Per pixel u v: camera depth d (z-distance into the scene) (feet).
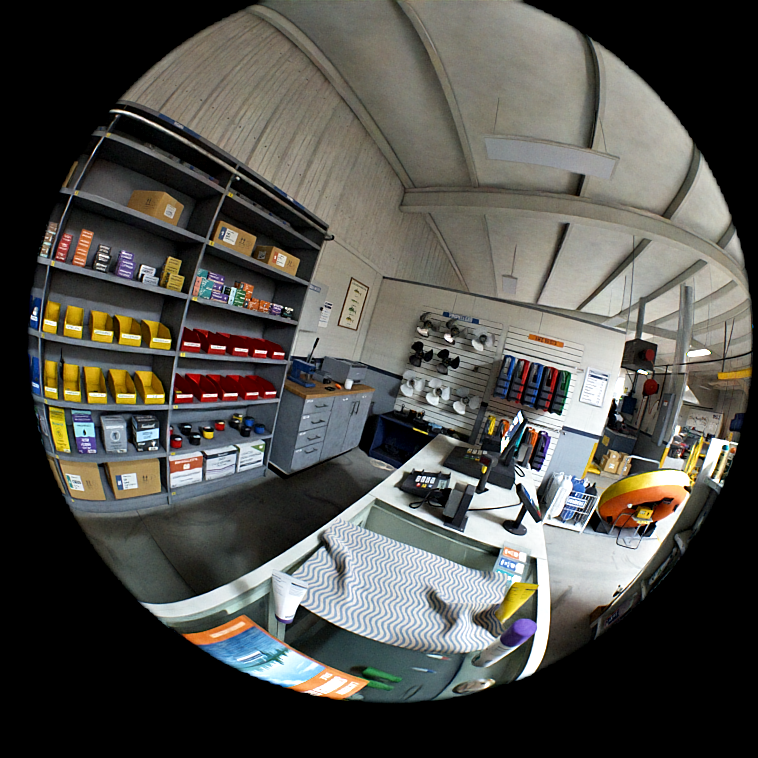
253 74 4.449
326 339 10.861
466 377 11.455
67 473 1.794
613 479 13.600
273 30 3.774
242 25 2.705
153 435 4.189
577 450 9.278
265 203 6.332
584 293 22.362
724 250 5.419
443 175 11.750
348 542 2.186
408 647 1.070
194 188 4.209
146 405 3.911
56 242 1.547
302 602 1.330
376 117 8.806
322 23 4.035
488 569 2.458
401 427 12.380
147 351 3.819
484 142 6.255
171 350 4.314
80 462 2.413
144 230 4.012
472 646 1.065
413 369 12.425
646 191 7.341
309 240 6.896
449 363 11.708
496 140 5.991
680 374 11.078
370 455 11.330
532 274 21.679
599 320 25.633
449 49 4.980
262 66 4.489
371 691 1.021
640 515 5.996
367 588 1.652
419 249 16.694
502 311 11.203
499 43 4.082
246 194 5.891
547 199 10.425
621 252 13.210
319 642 1.970
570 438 9.476
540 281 23.073
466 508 2.805
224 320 6.549
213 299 5.034
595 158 4.945
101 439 3.332
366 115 8.642
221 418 7.038
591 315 26.066
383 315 13.387
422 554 2.231
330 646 1.942
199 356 4.887
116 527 2.577
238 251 5.262
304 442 7.839
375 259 12.647
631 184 7.523
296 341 9.341
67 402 2.217
